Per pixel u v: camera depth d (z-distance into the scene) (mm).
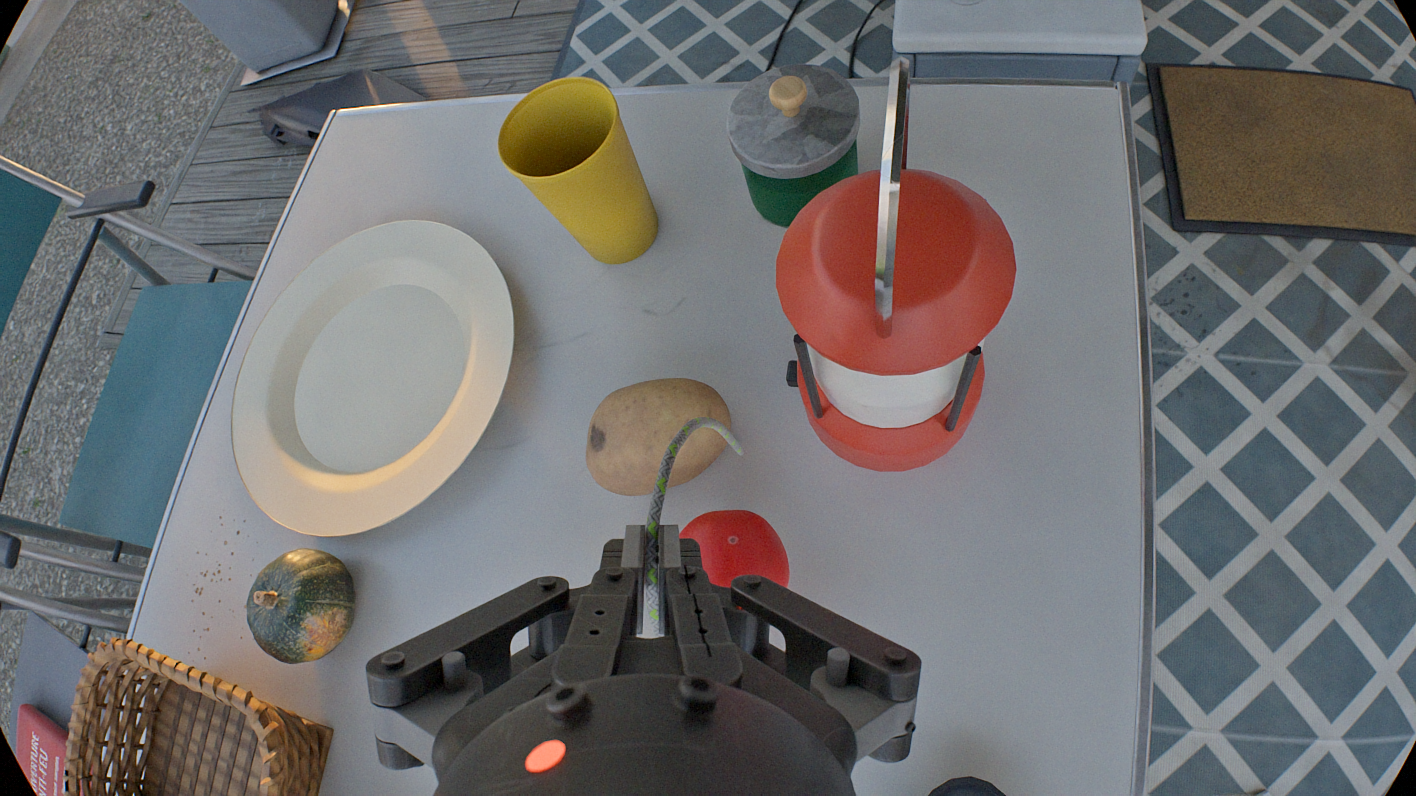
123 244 922
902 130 185
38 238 798
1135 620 330
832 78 404
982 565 357
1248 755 826
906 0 919
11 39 3138
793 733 99
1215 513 948
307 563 407
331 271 526
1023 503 363
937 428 338
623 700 95
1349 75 1131
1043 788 313
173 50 2198
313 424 492
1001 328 401
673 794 77
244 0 1670
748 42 1492
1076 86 447
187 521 495
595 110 421
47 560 772
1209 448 982
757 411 418
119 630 844
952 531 367
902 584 364
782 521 391
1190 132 1153
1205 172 1120
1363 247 1020
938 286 235
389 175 574
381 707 138
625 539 218
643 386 384
